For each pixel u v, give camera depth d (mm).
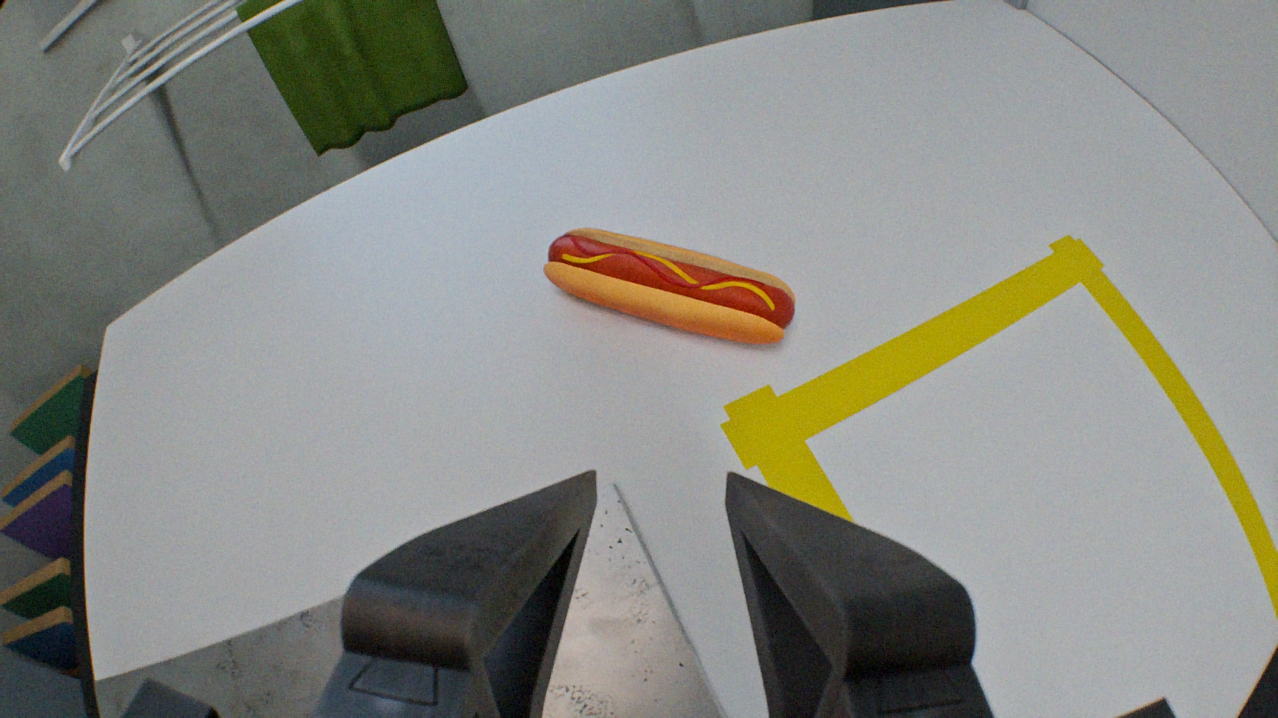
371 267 386
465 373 331
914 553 82
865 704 61
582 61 1035
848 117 416
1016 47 471
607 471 293
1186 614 206
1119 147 386
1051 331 304
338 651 246
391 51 607
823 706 71
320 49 561
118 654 251
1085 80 441
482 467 300
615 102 451
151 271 932
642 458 294
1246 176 333
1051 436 272
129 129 692
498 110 1053
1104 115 410
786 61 464
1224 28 271
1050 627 223
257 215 982
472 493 293
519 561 85
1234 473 236
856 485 275
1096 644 213
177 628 261
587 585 255
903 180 376
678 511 278
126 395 360
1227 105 320
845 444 286
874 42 476
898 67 452
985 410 285
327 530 289
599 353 328
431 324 352
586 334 336
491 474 298
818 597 76
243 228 987
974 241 344
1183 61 350
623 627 244
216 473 314
